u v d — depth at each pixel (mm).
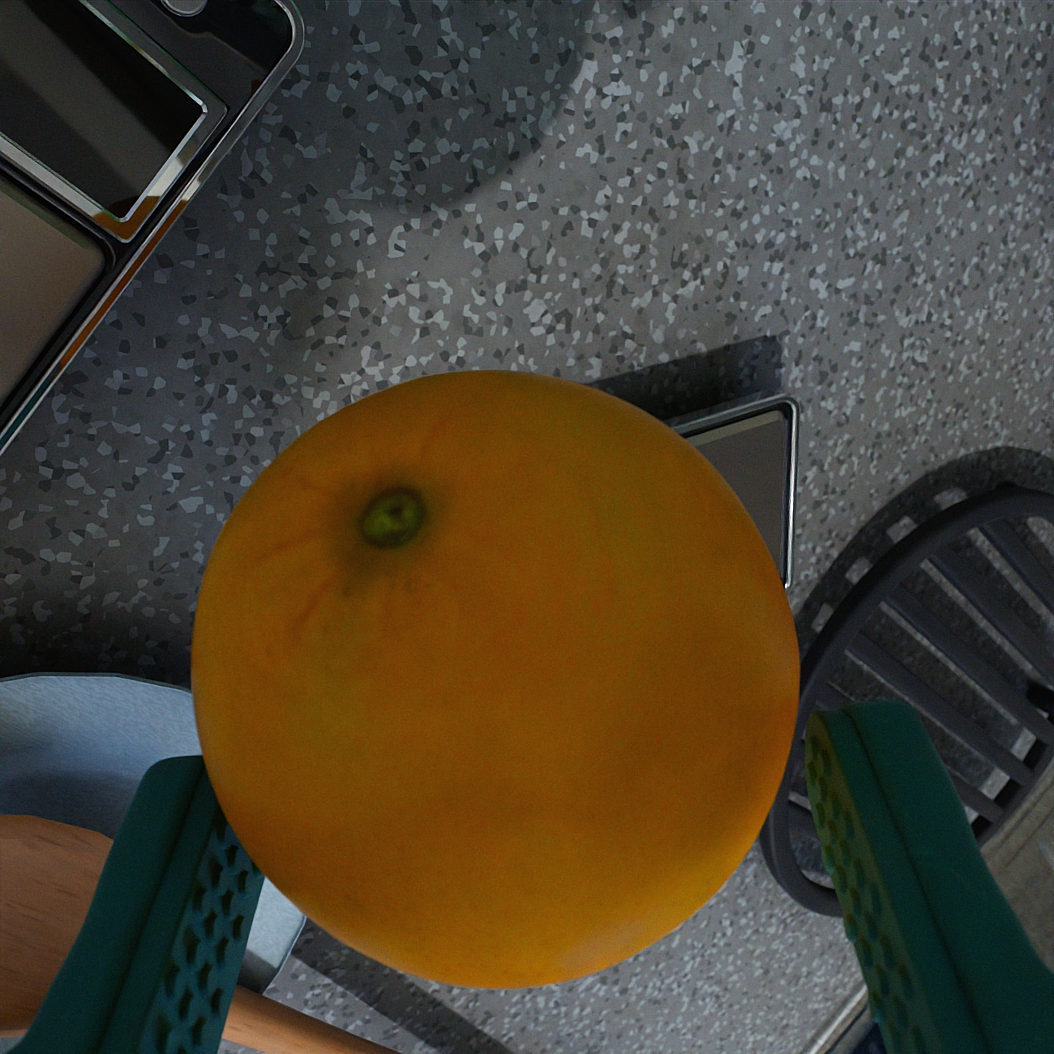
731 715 83
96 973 85
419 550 78
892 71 254
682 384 256
